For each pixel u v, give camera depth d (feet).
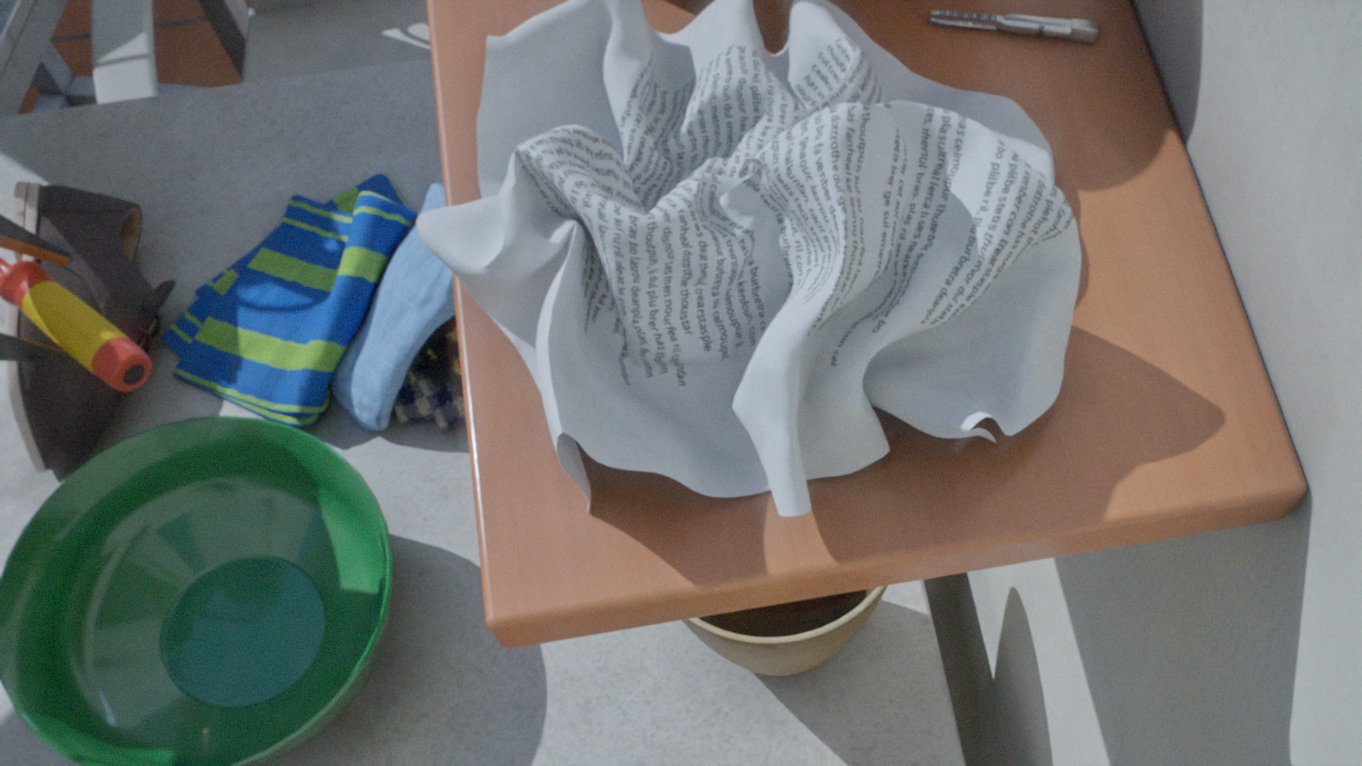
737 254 1.024
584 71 1.203
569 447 1.056
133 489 2.533
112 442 2.742
